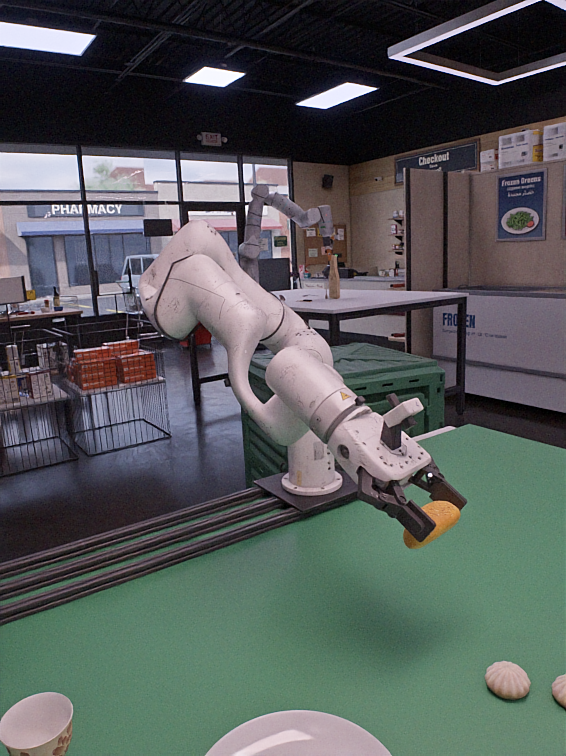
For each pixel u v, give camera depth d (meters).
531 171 4.267
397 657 0.656
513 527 0.952
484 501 1.059
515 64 7.337
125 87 7.805
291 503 1.040
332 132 10.054
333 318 3.068
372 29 6.995
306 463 1.071
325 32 7.133
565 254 4.170
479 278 4.856
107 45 7.168
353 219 10.547
